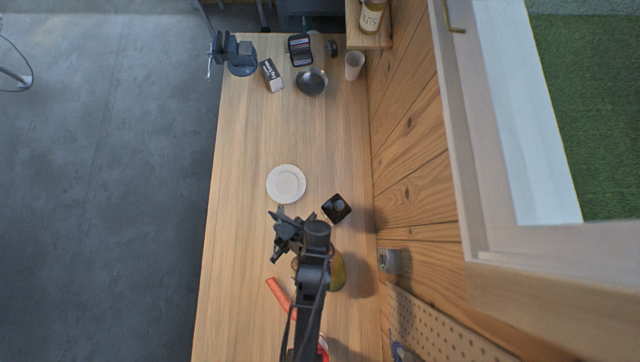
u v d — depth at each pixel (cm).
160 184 192.3
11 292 171.4
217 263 93.5
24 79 210.8
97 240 181.0
